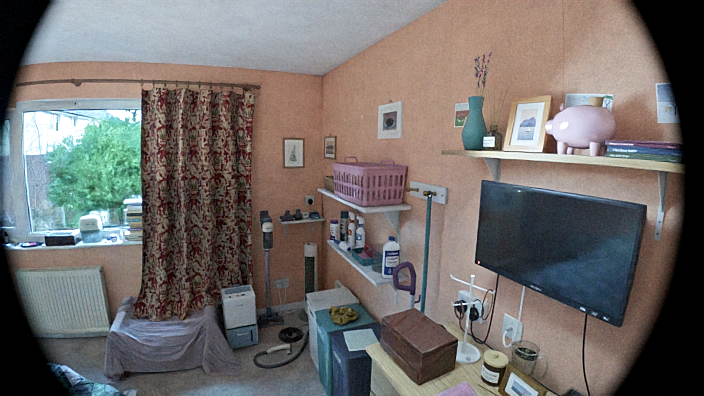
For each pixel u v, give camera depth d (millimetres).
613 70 736
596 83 787
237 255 2693
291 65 2574
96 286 2293
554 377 910
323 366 2000
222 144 2581
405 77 1682
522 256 933
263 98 2765
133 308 2233
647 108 660
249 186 2651
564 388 869
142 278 2353
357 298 2308
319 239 3167
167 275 2424
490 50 1139
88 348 2219
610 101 753
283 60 2418
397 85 1759
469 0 1213
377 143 2003
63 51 1837
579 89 836
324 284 3142
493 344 1167
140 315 2241
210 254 2496
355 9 1468
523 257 929
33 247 2110
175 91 2402
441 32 1390
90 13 1326
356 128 2293
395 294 1854
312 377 2163
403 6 1416
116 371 1866
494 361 950
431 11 1444
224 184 2635
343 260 2632
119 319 2059
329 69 2701
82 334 2348
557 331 915
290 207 2999
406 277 1714
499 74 1110
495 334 1159
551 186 943
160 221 2333
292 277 3101
